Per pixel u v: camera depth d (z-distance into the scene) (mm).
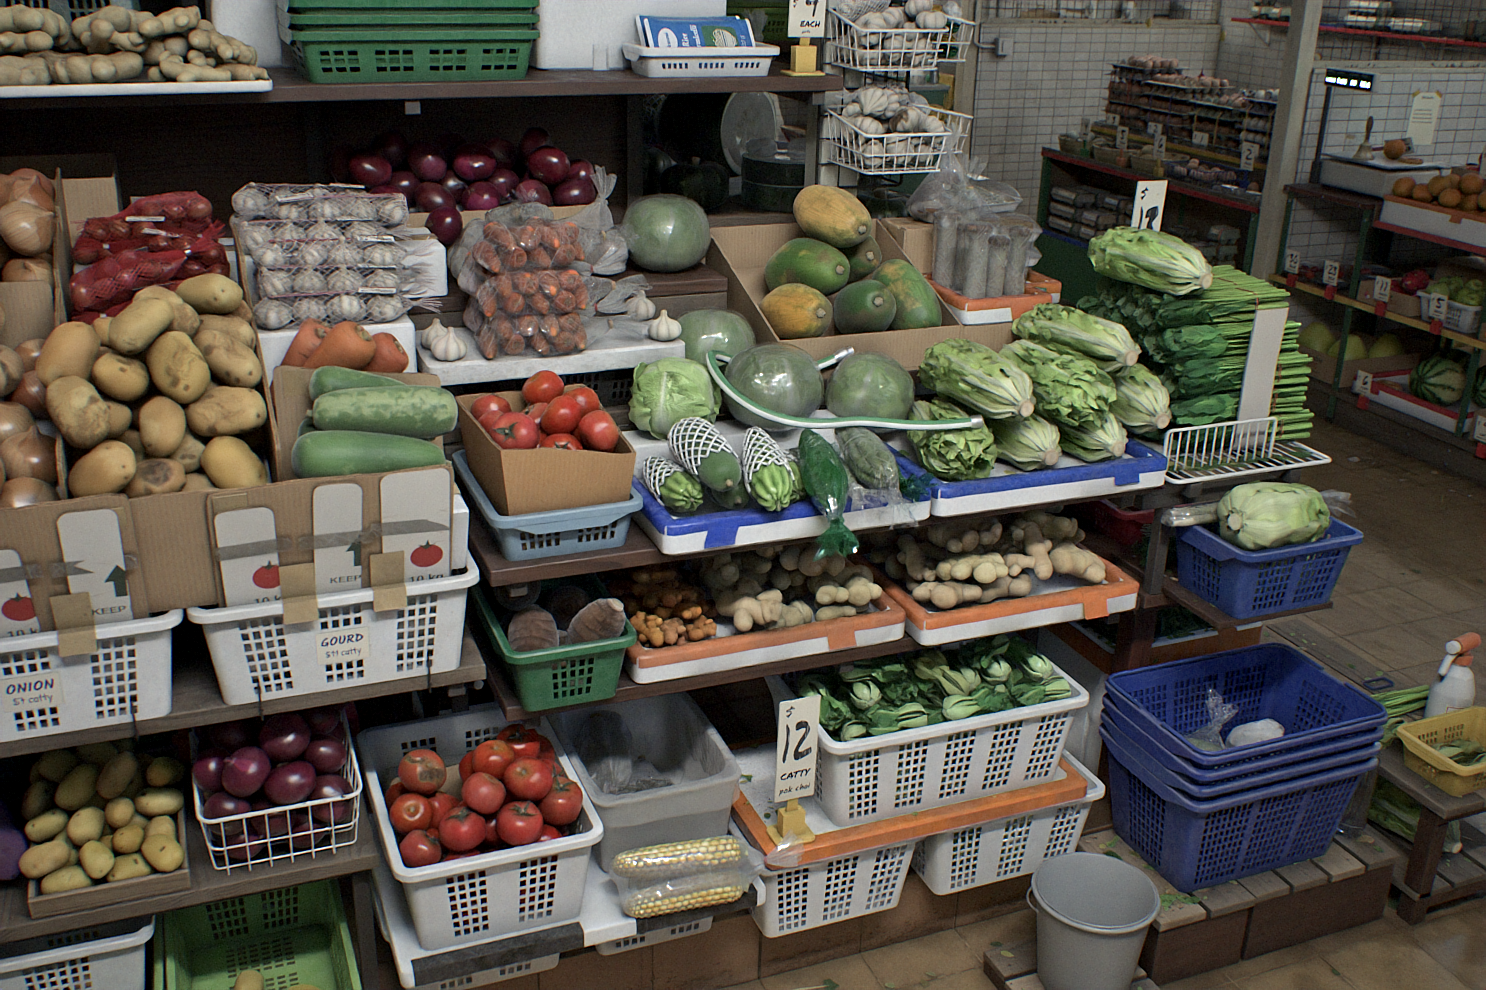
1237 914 2543
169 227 2213
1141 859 2635
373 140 2553
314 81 2246
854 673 2383
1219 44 8227
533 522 1976
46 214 1932
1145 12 8417
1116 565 2631
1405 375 5545
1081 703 2415
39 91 2006
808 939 2538
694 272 2568
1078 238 6983
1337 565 2438
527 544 2005
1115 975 2379
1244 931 2586
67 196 2252
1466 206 4948
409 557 1900
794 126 10061
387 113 2713
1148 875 2590
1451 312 5017
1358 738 2510
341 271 2172
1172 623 2848
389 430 1832
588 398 2106
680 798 2238
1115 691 2586
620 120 2890
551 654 2039
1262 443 2549
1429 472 5048
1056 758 2479
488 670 2206
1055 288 2890
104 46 2094
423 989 2236
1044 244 7198
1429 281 5364
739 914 2461
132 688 1886
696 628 2214
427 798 2105
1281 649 2757
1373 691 2983
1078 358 2334
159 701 1870
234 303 1861
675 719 2532
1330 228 5785
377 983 2224
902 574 2450
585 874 2128
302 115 2657
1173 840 2520
